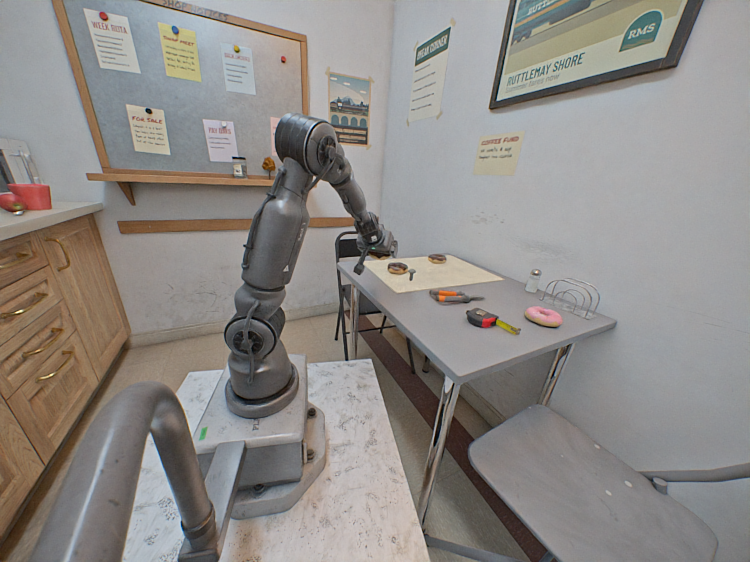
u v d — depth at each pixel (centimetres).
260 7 135.6
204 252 165.3
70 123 122.5
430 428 123.2
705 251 62.3
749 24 54.0
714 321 62.3
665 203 67.4
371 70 168.1
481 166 116.4
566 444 70.2
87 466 10.9
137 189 140.9
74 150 126.1
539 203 95.7
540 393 93.8
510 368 114.4
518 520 91.2
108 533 9.4
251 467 42.2
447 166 135.2
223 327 186.2
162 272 159.6
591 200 81.4
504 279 105.4
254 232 36.7
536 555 82.8
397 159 176.0
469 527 88.7
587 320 77.1
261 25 136.6
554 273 93.7
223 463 36.6
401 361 167.0
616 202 76.1
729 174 58.1
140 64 124.2
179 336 175.8
